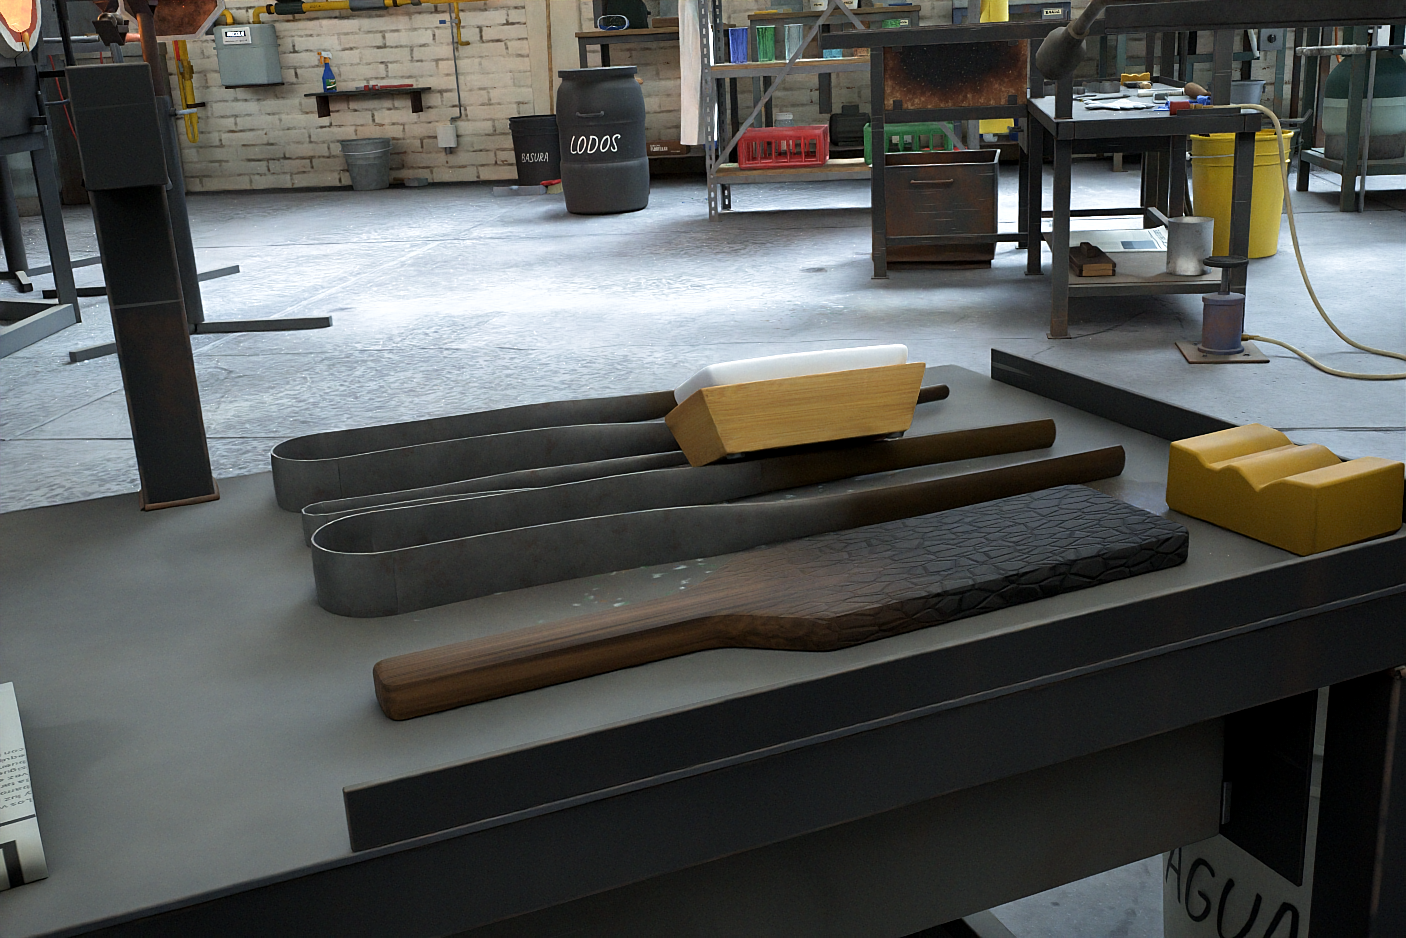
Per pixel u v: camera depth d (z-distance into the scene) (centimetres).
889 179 437.2
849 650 56.5
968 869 65.2
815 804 51.1
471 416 84.7
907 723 51.8
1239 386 291.2
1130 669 55.5
